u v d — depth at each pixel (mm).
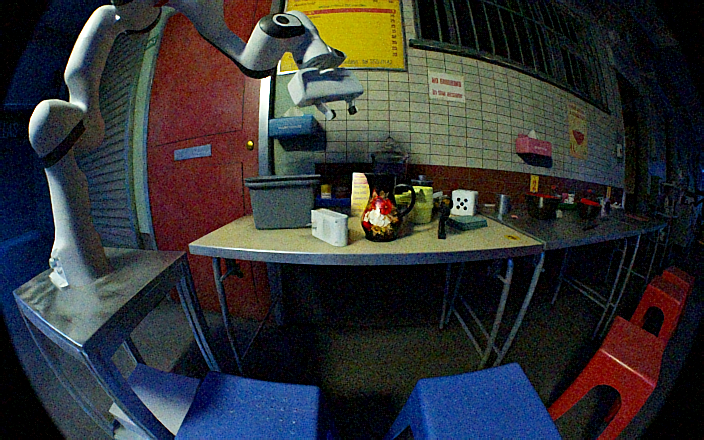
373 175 480
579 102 878
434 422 262
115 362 494
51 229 1273
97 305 175
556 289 1022
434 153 1007
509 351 823
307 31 405
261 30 336
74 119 164
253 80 924
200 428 203
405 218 724
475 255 431
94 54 151
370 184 501
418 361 893
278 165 1039
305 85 402
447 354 911
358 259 436
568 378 494
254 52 383
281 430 251
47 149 108
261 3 826
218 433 208
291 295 1172
